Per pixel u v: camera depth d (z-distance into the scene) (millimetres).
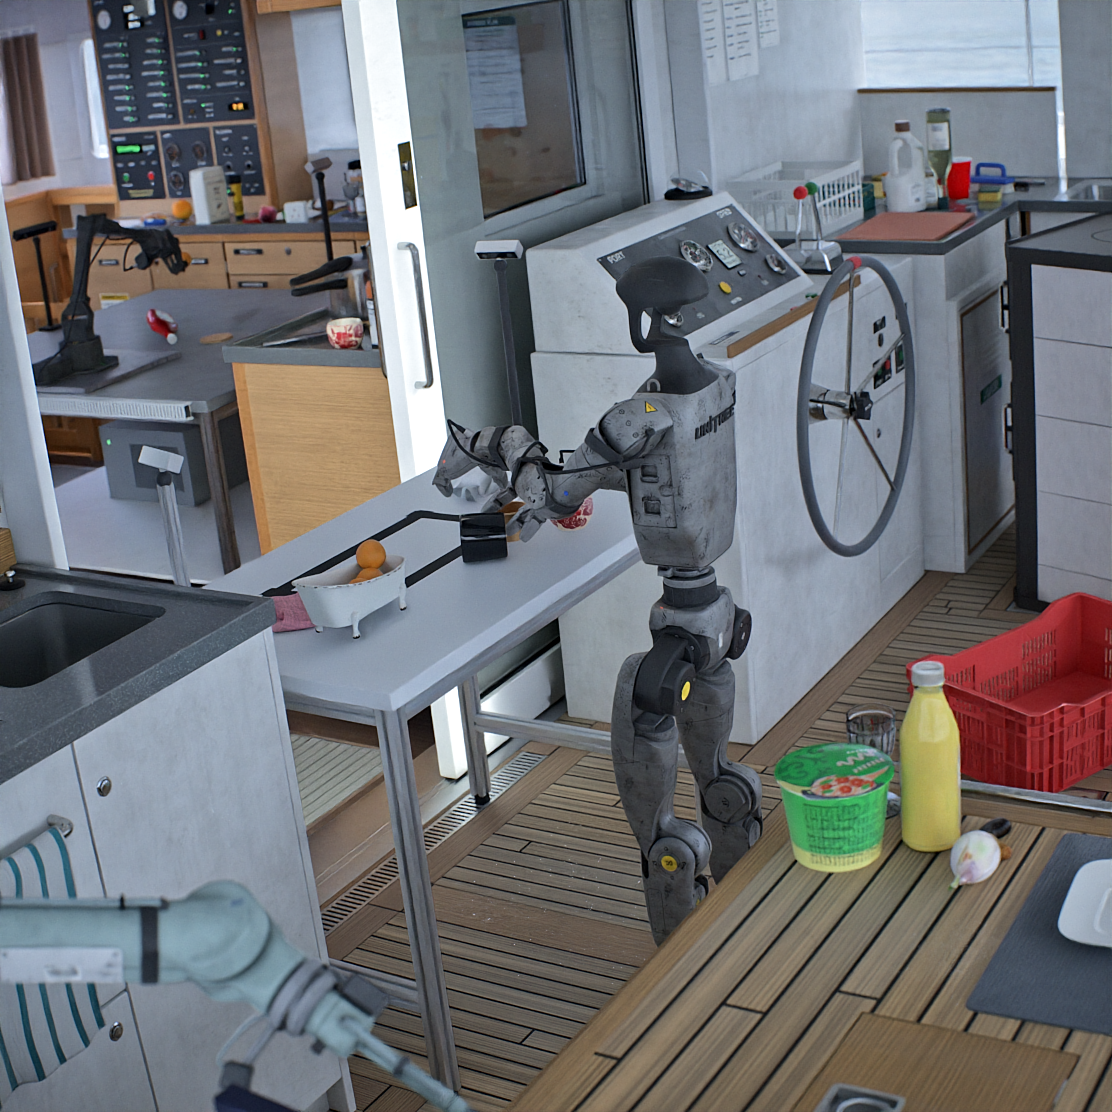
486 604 3027
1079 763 3872
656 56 4801
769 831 2319
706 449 2817
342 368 4247
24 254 7534
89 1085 2441
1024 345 4520
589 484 2788
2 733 2327
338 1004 1504
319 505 4429
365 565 3026
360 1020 1499
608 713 4360
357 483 4341
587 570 3167
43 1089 2364
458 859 3807
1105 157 5635
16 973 1480
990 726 3805
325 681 2785
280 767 2755
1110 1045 1749
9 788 2278
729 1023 1873
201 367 5049
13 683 2812
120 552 5262
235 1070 1489
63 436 7224
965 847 2066
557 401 4134
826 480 4398
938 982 1898
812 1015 1869
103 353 5149
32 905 1488
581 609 4297
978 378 5008
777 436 4128
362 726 4498
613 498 3494
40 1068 2269
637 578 4184
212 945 1500
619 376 4026
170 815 2549
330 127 6984
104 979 1504
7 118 7311
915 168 5271
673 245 4252
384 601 2994
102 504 5752
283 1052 2817
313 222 6201
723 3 5107
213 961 1490
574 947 3432
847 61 5921
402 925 3572
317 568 3285
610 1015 1911
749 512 4034
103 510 5687
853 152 6021
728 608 2974
